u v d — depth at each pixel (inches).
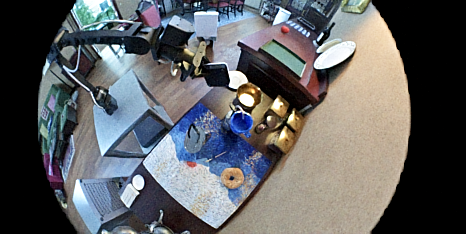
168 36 7.27
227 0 66.90
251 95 19.52
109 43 5.48
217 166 15.49
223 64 11.71
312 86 16.26
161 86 52.90
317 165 8.39
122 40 6.06
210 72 12.45
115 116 17.77
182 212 12.21
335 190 4.35
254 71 22.12
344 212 2.24
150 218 10.67
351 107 7.13
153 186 13.10
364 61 5.42
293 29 26.60
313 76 17.49
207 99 19.15
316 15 30.86
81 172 25.17
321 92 14.53
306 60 19.32
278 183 12.43
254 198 14.11
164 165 14.60
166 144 15.78
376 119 3.06
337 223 2.07
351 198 2.49
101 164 33.00
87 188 11.28
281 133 15.14
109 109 16.02
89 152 32.74
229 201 13.66
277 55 17.57
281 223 6.36
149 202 11.89
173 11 97.36
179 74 56.47
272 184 13.44
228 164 15.74
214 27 46.23
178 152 15.59
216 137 17.01
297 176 10.19
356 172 3.39
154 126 35.85
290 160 14.06
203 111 18.28
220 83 13.82
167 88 52.76
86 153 31.68
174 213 11.93
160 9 83.03
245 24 87.59
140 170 13.64
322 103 14.58
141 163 14.09
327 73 15.85
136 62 58.50
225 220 12.37
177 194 13.24
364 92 5.30
